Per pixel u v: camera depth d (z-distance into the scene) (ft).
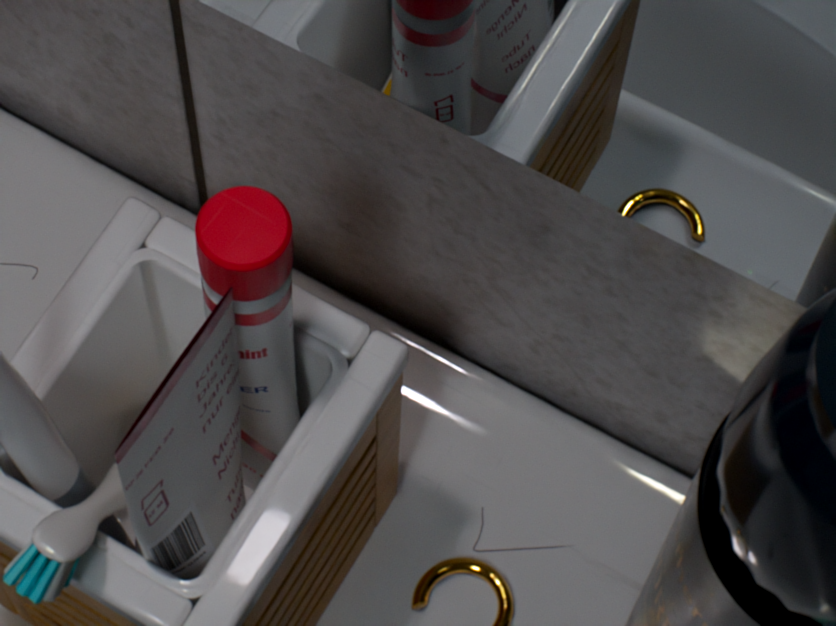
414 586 1.591
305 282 1.712
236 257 1.192
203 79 1.548
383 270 1.651
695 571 1.053
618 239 1.382
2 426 1.264
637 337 1.489
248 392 1.352
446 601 1.583
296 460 1.321
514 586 1.589
